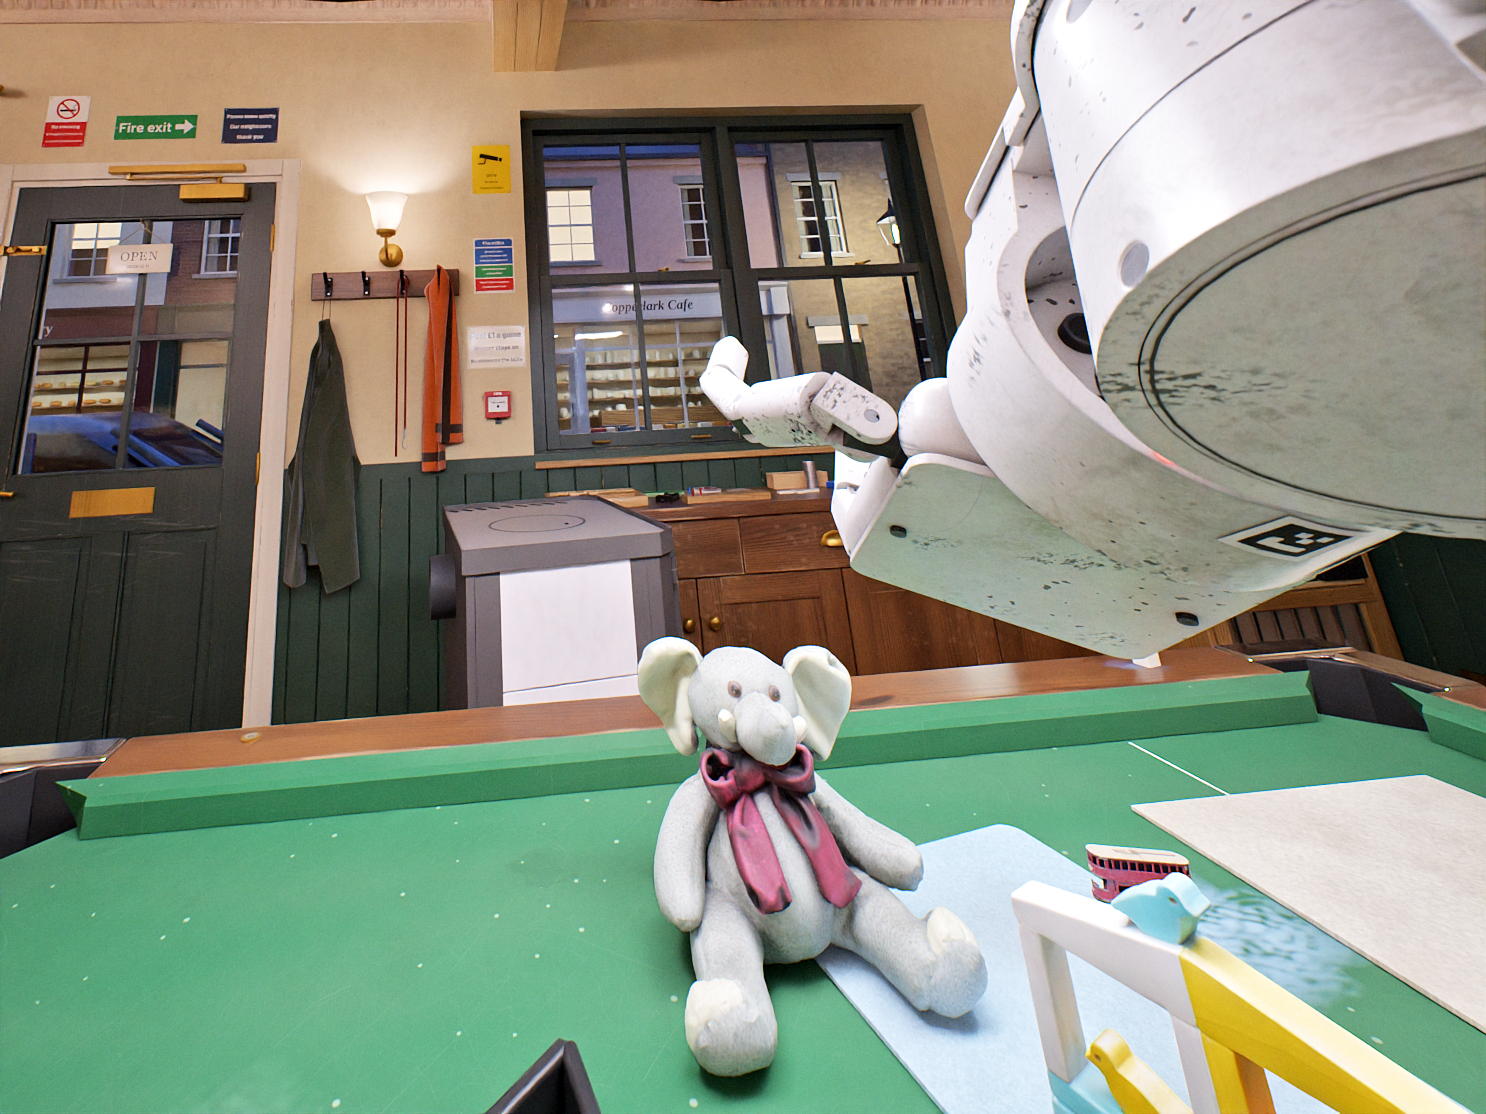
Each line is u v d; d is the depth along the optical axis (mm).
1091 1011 467
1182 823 655
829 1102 419
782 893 502
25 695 2045
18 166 2463
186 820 733
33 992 531
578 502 1751
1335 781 718
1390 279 72
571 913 586
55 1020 505
